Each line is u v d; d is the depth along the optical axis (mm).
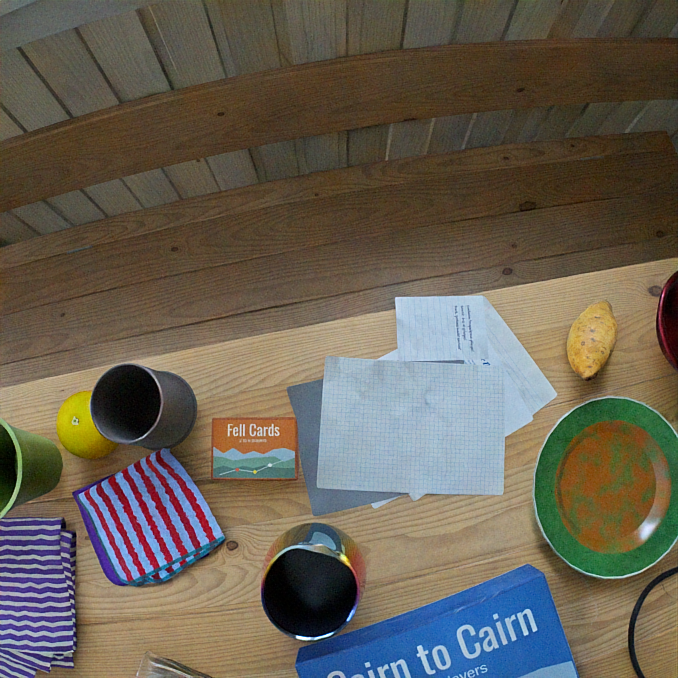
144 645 453
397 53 639
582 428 492
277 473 477
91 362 836
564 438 489
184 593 468
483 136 909
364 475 497
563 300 545
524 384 520
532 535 481
